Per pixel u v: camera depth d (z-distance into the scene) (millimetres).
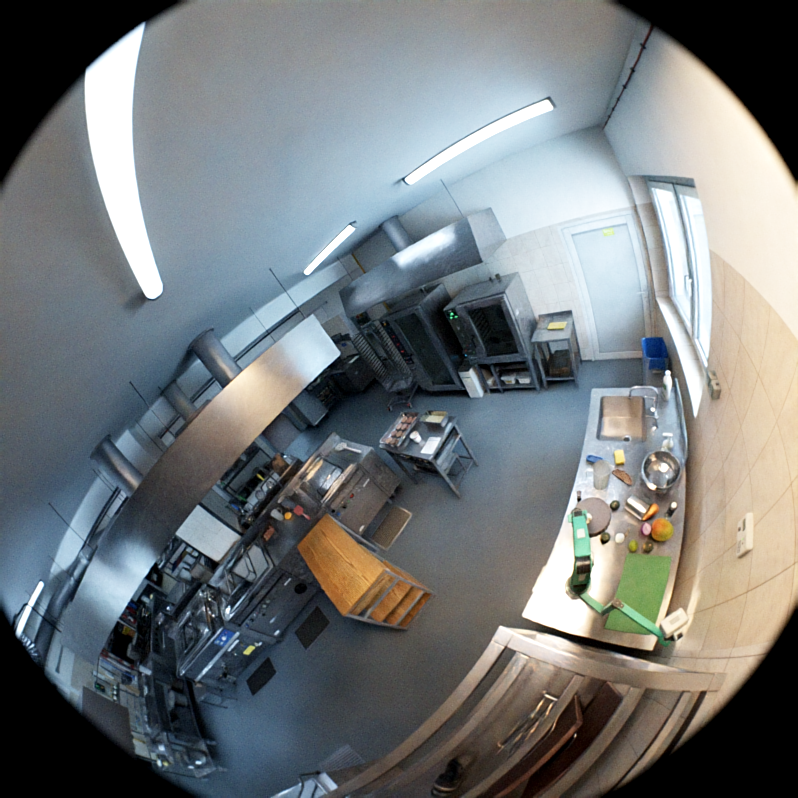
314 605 2489
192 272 854
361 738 832
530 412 3257
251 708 1160
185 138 219
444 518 2755
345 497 2864
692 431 959
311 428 7135
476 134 995
